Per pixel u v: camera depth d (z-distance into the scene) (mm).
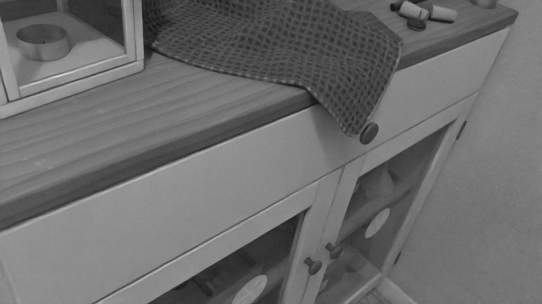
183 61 426
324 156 531
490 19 673
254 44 463
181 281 464
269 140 431
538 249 863
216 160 391
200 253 459
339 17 493
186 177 375
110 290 389
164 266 428
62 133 323
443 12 616
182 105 374
